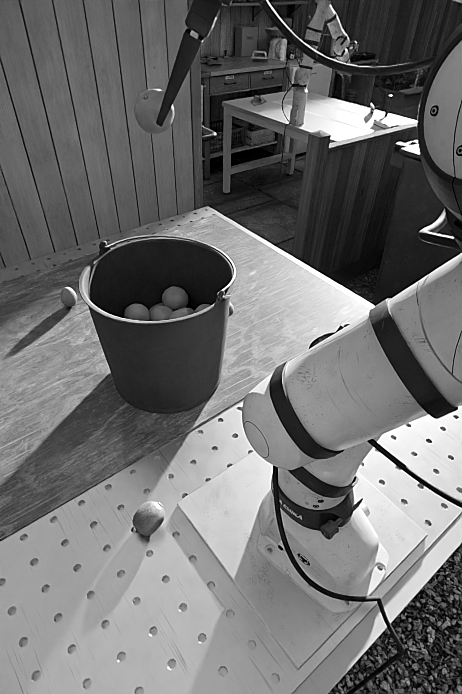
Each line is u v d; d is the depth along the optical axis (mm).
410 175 1707
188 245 908
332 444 420
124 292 946
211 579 665
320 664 588
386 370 350
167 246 919
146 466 811
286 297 1220
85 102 1409
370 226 2581
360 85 5085
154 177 1719
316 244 2346
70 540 704
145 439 852
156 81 1511
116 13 1319
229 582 662
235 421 894
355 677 1252
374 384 365
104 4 1287
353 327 401
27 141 1370
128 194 1692
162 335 731
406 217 1806
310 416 408
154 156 1668
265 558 679
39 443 840
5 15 1161
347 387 386
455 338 288
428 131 224
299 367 431
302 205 2134
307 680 574
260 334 1098
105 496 764
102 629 611
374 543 635
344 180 2177
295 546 640
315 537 611
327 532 577
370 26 5072
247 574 661
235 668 580
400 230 1858
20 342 1057
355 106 3306
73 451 828
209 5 508
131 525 726
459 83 198
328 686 570
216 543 696
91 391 943
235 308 1177
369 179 2298
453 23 5937
